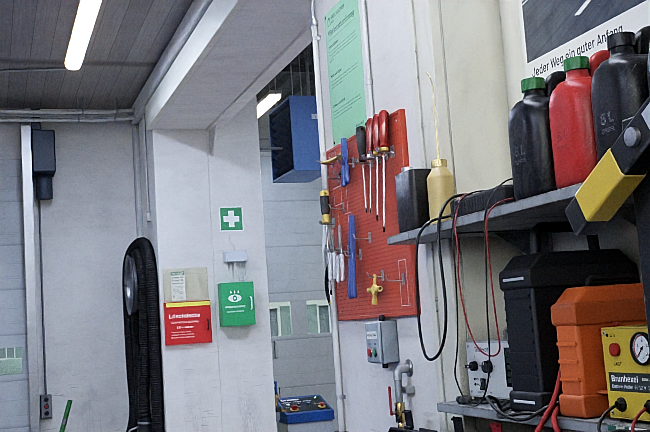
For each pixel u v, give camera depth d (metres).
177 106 6.283
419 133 2.572
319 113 3.384
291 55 5.241
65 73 6.479
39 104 7.268
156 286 6.808
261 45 5.059
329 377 9.953
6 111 6.951
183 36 5.423
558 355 1.960
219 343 6.878
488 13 2.566
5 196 7.211
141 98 6.935
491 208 1.993
